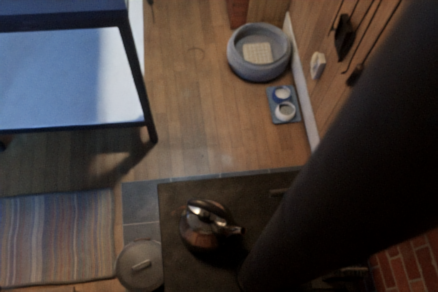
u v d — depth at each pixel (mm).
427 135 178
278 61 2044
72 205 1873
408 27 171
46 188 1915
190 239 959
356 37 1390
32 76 1871
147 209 1871
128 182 1923
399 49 179
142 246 1530
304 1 1889
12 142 2010
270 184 1105
